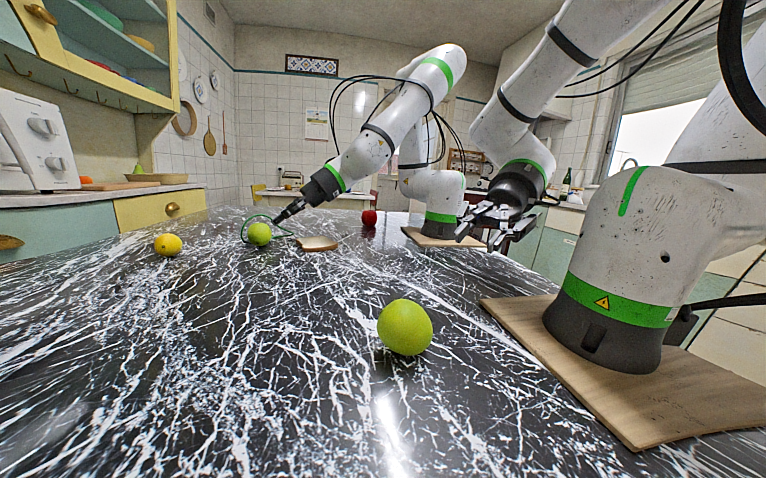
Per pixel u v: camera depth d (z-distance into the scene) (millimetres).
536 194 378
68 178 508
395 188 4991
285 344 260
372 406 193
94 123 805
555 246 1410
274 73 2228
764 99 204
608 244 225
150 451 127
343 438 162
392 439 164
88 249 455
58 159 471
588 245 252
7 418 137
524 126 415
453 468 142
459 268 548
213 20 1627
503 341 289
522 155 427
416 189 838
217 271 430
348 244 679
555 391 207
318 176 614
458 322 330
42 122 439
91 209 556
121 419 143
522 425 173
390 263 551
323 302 360
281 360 236
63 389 156
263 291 375
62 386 158
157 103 894
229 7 1746
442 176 744
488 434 167
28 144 431
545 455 146
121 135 949
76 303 265
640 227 195
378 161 538
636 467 134
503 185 383
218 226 774
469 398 204
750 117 184
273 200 1956
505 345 281
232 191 2374
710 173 227
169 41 906
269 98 2302
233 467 130
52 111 467
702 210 164
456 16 1799
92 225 561
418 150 835
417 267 537
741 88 179
